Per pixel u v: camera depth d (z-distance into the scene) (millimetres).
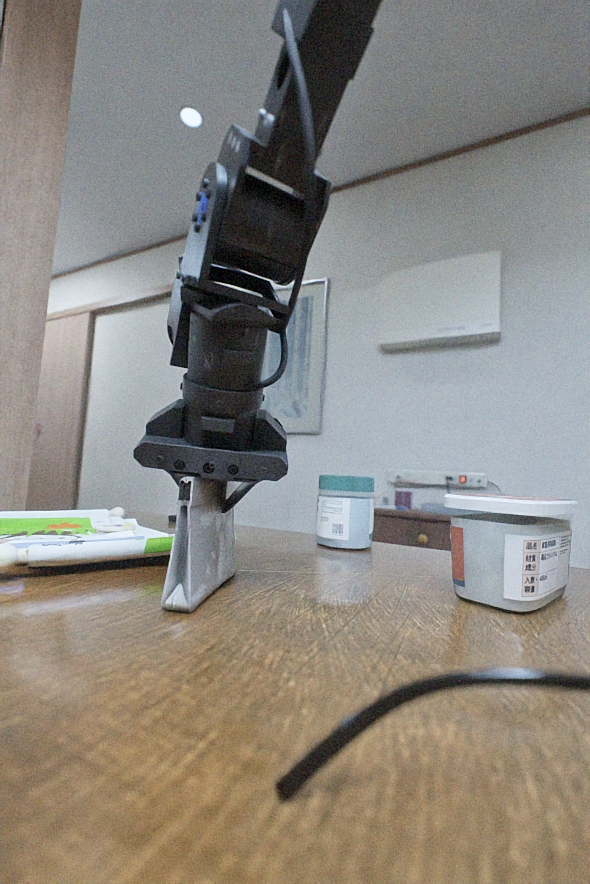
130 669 198
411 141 1651
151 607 287
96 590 319
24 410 830
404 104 1491
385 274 1673
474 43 1271
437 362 1633
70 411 2690
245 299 266
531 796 131
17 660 201
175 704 171
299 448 1892
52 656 207
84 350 2685
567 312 1436
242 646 231
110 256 2696
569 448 1393
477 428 1537
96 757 138
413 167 1758
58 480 2676
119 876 98
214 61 1372
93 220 2307
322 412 1855
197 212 264
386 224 1799
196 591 287
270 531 695
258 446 320
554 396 1429
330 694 186
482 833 116
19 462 822
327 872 102
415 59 1329
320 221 255
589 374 1387
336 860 105
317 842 110
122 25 1275
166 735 151
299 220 258
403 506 1471
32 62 836
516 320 1511
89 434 2640
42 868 99
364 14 199
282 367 298
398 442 1675
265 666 209
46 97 863
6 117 794
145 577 364
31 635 231
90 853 104
